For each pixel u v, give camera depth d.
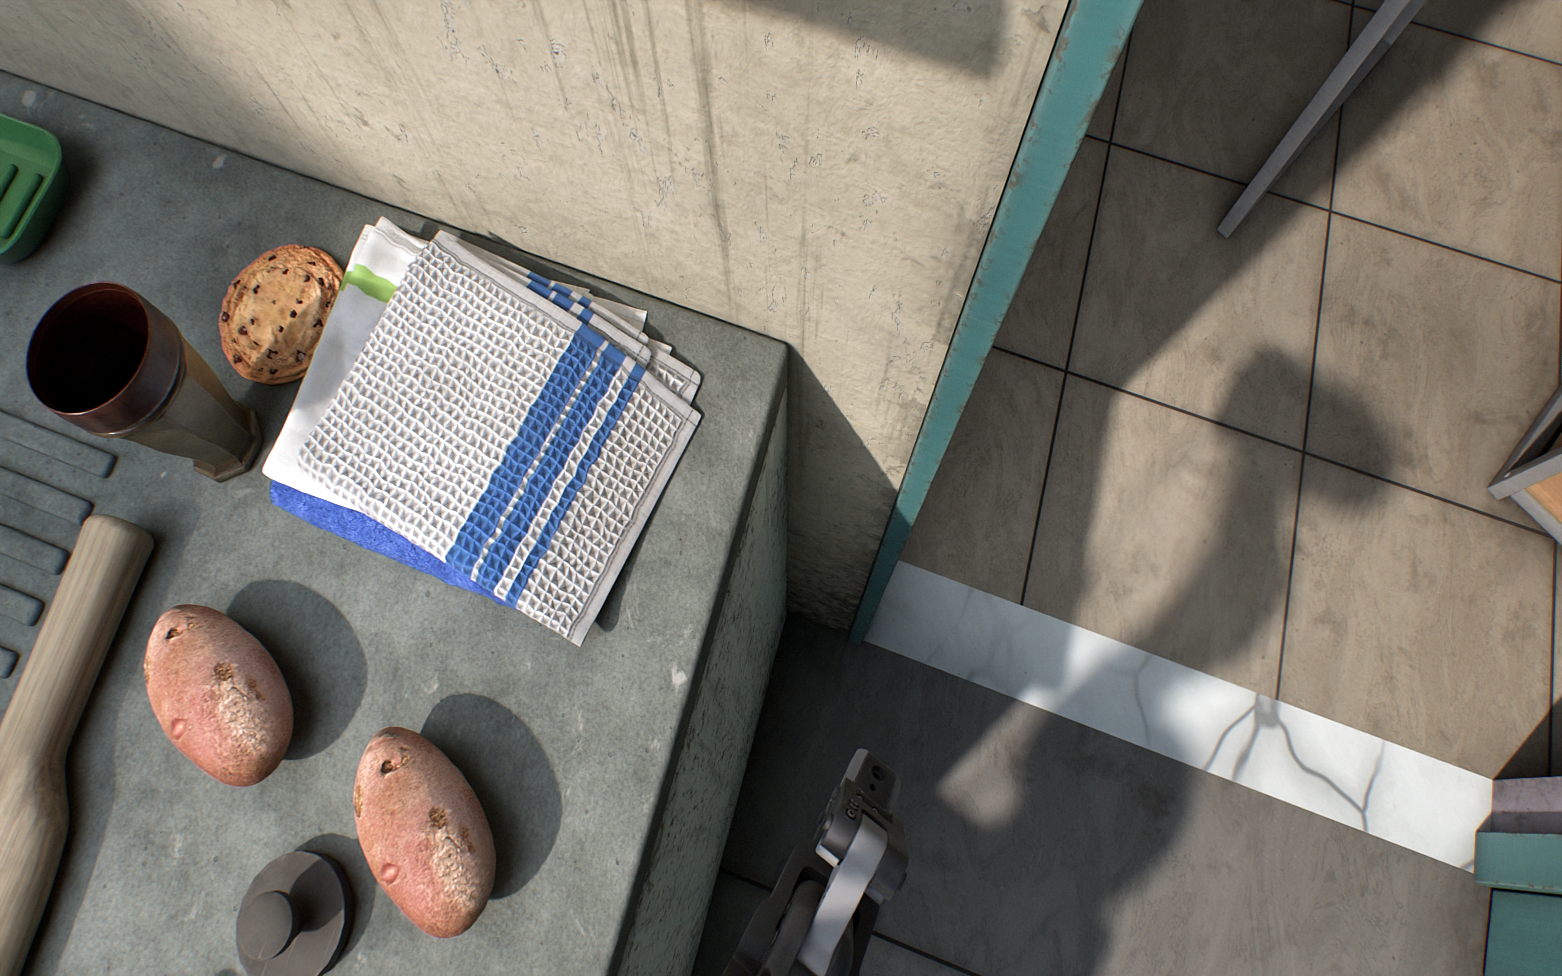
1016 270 0.387
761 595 0.775
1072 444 1.323
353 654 0.489
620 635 0.492
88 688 0.475
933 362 0.502
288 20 0.438
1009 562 1.274
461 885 0.415
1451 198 1.436
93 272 0.556
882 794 0.317
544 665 0.487
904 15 0.305
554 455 0.493
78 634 0.465
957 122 0.338
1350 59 1.092
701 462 0.519
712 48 0.352
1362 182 1.445
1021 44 0.298
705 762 0.655
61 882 0.458
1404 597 1.257
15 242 0.536
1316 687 1.223
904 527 0.734
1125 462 1.315
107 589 0.475
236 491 0.516
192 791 0.470
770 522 0.694
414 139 0.495
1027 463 1.315
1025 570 1.271
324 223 0.565
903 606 1.258
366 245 0.528
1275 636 1.243
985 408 1.340
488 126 0.457
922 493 0.654
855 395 0.576
